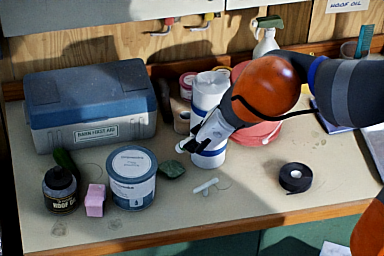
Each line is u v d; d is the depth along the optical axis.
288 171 2.393
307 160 2.465
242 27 2.619
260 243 2.441
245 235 2.397
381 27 2.742
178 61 2.649
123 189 2.257
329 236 2.489
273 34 2.513
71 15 2.061
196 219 2.311
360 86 1.628
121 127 2.451
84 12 2.063
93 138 2.458
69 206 2.294
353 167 2.449
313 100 2.621
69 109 2.357
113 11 2.079
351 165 2.454
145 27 2.539
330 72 1.669
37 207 2.333
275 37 2.676
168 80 2.692
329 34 2.717
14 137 2.514
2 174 2.870
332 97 1.657
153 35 2.532
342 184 2.404
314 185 2.400
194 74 2.622
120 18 2.099
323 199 2.365
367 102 1.626
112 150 2.483
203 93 2.224
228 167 2.443
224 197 2.366
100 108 2.379
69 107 2.358
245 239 2.411
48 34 2.482
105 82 2.430
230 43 2.656
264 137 2.473
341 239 2.514
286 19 2.631
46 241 2.254
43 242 2.252
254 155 2.476
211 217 2.316
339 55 2.673
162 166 2.406
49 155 2.466
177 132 2.532
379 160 2.464
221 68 2.643
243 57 2.687
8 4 2.000
